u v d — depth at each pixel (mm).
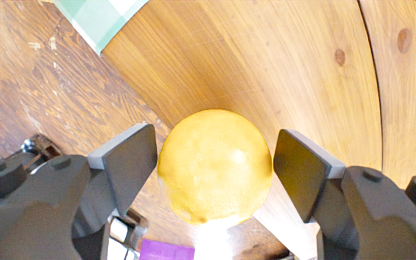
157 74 100
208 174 54
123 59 93
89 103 833
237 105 112
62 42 653
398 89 105
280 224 191
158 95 107
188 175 55
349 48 91
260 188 60
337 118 119
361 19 81
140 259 1377
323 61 97
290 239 216
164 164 63
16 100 776
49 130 902
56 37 635
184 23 85
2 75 683
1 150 967
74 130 913
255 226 1484
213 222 52
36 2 530
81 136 938
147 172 67
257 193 59
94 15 77
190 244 1631
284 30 88
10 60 650
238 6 81
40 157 832
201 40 91
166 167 62
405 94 107
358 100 111
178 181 56
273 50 94
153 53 93
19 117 837
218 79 103
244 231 1522
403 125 124
